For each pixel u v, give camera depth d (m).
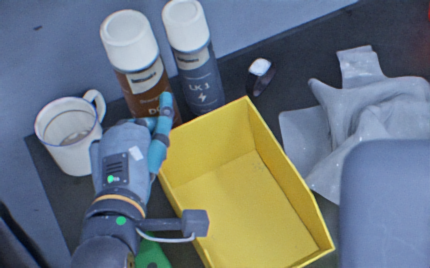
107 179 0.832
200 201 1.066
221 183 1.081
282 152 0.968
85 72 1.125
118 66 0.984
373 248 0.307
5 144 1.153
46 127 1.075
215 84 1.110
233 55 1.218
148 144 0.855
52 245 1.398
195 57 1.043
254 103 1.168
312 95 1.176
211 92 1.113
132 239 0.785
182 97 1.173
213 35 1.201
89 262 0.745
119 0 1.058
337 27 1.251
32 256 1.393
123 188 0.818
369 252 0.307
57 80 1.110
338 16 1.264
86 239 0.785
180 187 1.078
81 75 1.126
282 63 1.210
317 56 1.218
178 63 1.059
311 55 1.219
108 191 0.809
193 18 0.997
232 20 1.197
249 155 1.107
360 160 0.308
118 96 1.197
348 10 1.271
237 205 1.063
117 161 0.837
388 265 0.307
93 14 1.054
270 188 1.077
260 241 1.033
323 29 1.248
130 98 1.040
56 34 1.048
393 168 0.305
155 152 0.855
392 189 0.306
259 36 1.256
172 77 1.194
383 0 1.283
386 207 0.306
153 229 0.796
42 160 1.111
